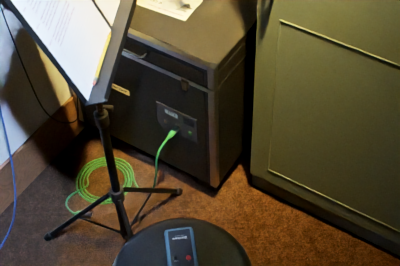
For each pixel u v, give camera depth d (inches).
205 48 79.02
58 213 95.31
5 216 95.20
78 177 99.02
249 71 86.72
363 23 66.37
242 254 62.94
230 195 96.54
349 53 69.92
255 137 88.24
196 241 63.70
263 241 91.73
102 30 60.87
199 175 93.96
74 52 56.16
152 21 82.18
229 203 95.69
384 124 73.95
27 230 93.69
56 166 100.49
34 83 90.65
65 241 92.45
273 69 77.77
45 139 97.31
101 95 56.51
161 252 63.04
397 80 68.83
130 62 84.93
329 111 77.34
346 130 77.90
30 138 94.16
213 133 85.25
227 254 62.79
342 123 77.48
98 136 103.90
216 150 87.90
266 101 82.22
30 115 92.73
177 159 94.32
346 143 79.38
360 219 87.66
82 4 58.51
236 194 96.62
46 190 97.82
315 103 77.72
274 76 78.47
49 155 99.83
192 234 62.81
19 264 90.41
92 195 96.79
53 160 101.20
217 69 77.64
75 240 92.51
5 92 86.35
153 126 92.00
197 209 95.19
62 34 54.98
